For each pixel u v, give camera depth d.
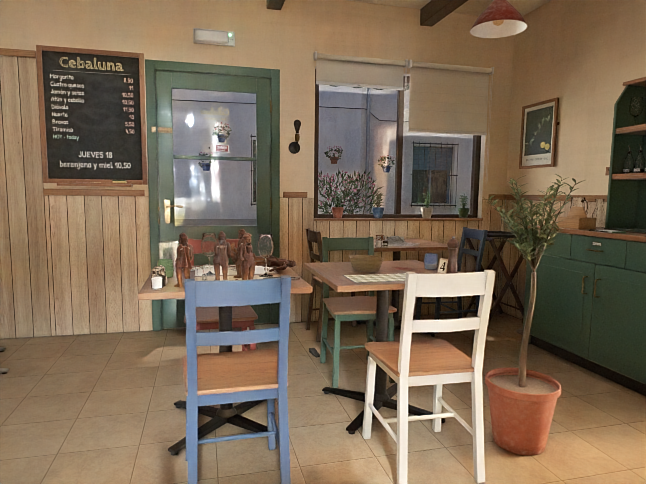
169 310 3.924
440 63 4.270
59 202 3.633
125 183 3.645
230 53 3.819
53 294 3.696
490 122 4.457
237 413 2.390
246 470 1.955
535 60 4.148
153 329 3.898
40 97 3.504
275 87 3.924
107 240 3.747
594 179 3.546
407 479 1.907
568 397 2.704
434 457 2.069
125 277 3.811
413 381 1.846
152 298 1.870
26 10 3.441
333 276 2.288
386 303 2.469
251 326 2.644
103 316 3.803
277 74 3.917
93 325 3.792
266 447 2.134
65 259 3.688
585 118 3.620
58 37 3.510
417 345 2.155
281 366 1.691
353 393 2.622
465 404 2.598
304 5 3.920
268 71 3.896
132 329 3.869
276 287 1.617
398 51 4.161
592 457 2.084
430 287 1.744
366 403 2.191
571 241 3.171
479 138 4.524
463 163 10.592
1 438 2.185
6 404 2.532
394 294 3.956
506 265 4.591
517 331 3.982
